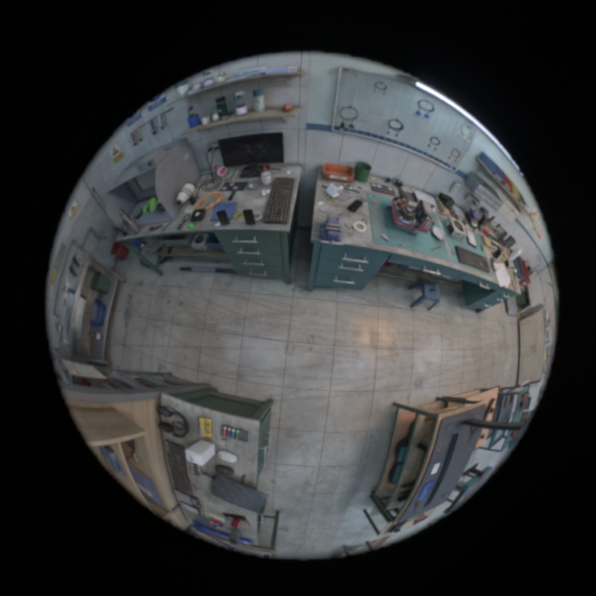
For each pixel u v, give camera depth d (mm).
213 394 1451
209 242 1720
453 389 1613
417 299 1750
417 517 590
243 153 1054
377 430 1523
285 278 1777
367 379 1669
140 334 1706
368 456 1436
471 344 1759
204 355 1690
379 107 646
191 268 1894
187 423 786
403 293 1910
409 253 1069
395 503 858
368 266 1297
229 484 670
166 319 1770
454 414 882
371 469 1384
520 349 1634
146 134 654
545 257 851
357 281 1545
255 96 584
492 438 930
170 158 795
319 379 1666
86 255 1065
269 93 625
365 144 1002
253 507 625
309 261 1977
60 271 710
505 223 1084
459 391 1601
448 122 498
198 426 812
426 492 661
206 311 1809
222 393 1471
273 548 442
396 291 1914
